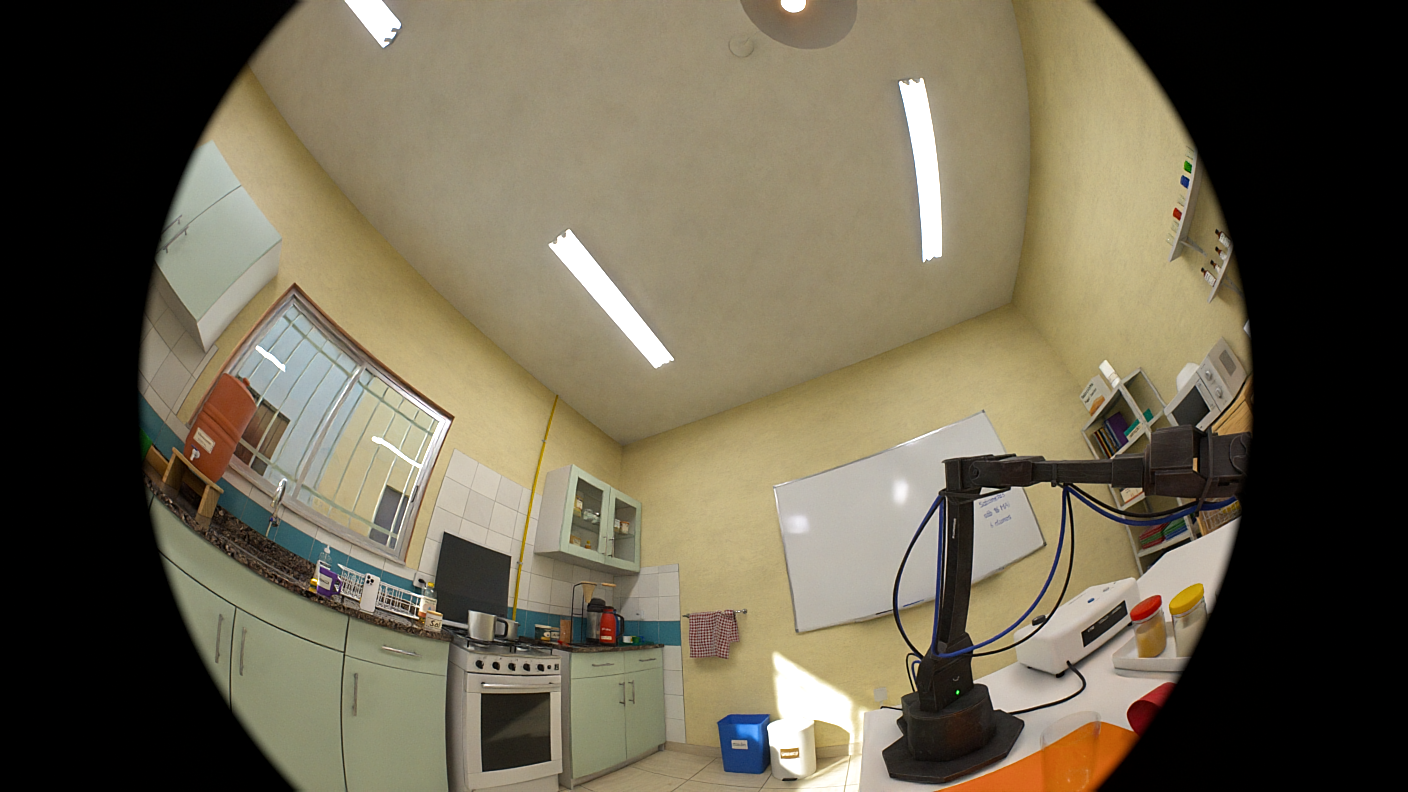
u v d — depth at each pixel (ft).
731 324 7.370
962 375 6.553
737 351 8.046
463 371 6.138
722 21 2.625
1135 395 2.377
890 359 7.986
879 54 2.731
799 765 3.005
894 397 7.349
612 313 6.784
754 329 7.511
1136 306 1.959
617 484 10.221
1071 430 4.106
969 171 4.045
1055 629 0.691
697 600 6.873
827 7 1.268
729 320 7.277
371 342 4.058
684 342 7.734
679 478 9.293
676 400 9.441
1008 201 4.290
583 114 3.696
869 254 5.900
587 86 3.331
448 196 4.252
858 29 2.452
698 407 9.754
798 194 4.988
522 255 5.569
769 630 5.716
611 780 3.024
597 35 2.670
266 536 1.322
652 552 8.244
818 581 5.853
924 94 3.020
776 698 4.682
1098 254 2.609
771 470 8.032
